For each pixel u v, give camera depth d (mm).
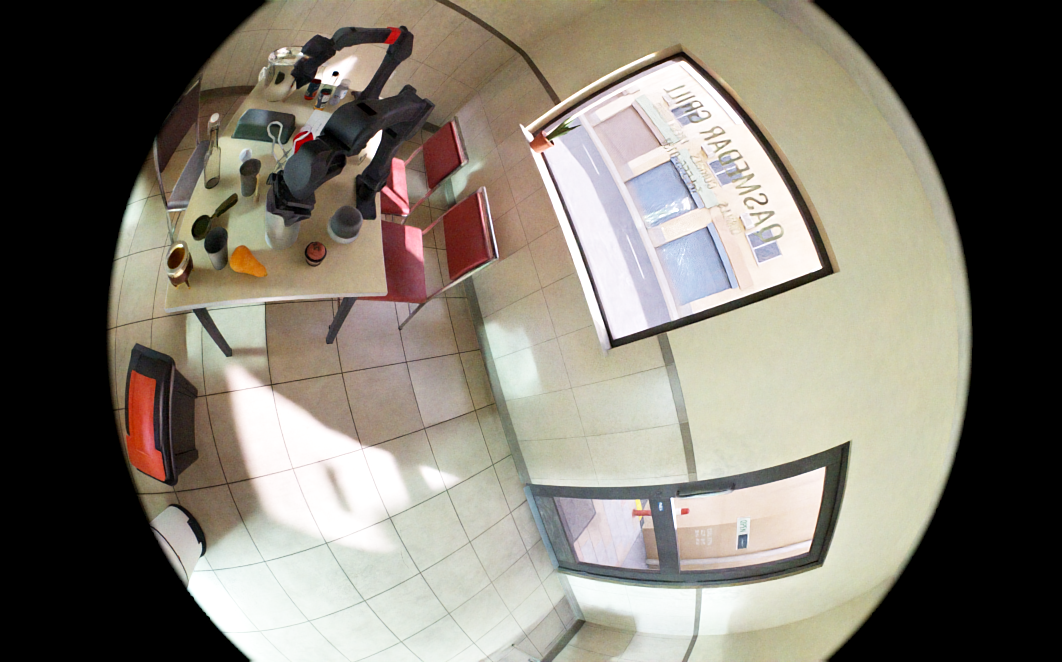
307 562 599
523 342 1694
